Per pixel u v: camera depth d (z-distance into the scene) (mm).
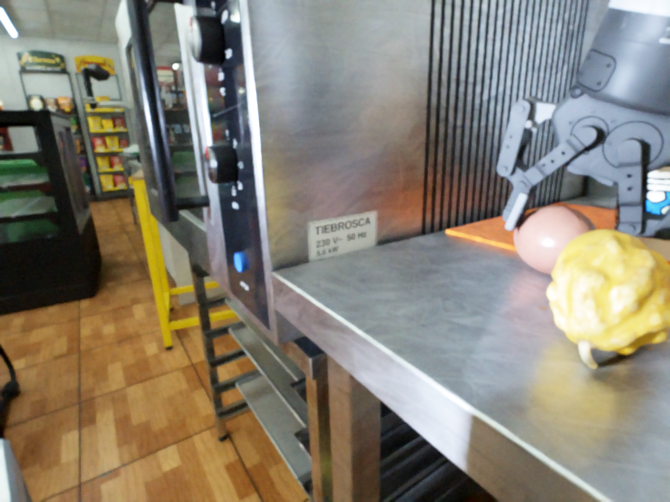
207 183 487
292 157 346
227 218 438
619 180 247
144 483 1142
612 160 250
